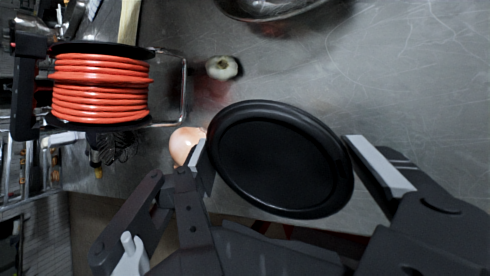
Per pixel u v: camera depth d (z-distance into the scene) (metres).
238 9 0.251
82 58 0.231
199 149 0.116
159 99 0.419
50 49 0.291
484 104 0.129
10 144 1.170
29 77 0.232
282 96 0.226
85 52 0.280
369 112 0.170
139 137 0.476
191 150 0.125
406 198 0.050
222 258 0.054
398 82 0.158
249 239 0.056
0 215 3.051
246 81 0.263
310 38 0.207
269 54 0.240
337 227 0.182
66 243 3.347
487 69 0.128
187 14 0.363
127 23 0.550
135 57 0.336
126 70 0.242
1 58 4.430
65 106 0.237
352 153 0.075
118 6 0.624
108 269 0.067
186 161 0.115
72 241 3.338
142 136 0.465
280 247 0.051
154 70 0.440
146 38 0.476
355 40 0.180
